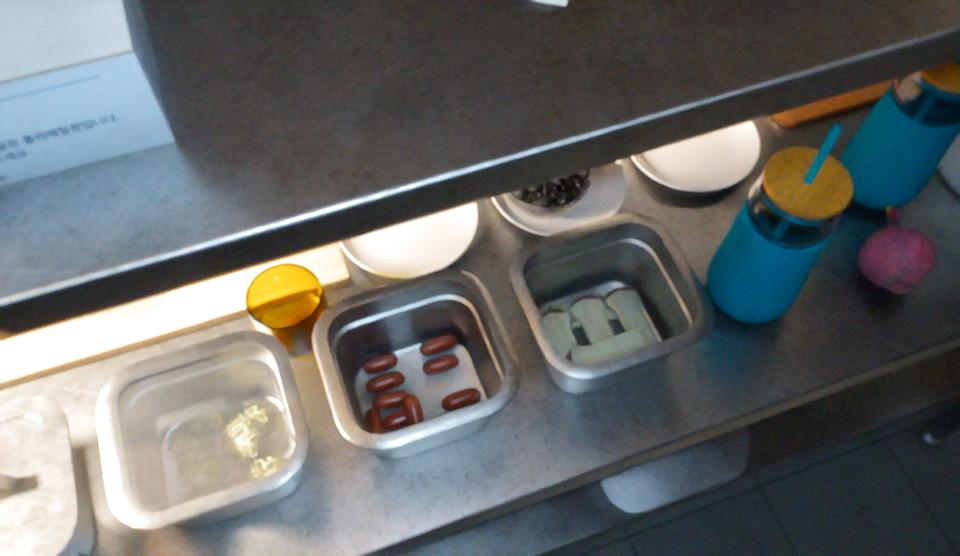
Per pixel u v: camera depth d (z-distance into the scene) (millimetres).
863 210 978
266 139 420
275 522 788
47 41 368
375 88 438
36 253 384
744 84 440
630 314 889
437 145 418
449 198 423
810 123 1048
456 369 870
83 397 854
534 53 452
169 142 419
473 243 953
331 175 408
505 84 440
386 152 416
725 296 866
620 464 829
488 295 802
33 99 370
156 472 795
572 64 448
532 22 464
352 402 805
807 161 756
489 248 950
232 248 395
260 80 441
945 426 1675
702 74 444
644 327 881
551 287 891
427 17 466
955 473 1717
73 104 380
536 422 841
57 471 710
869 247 893
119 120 396
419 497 801
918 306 911
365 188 404
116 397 752
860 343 887
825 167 752
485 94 436
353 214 406
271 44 455
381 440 726
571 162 435
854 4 472
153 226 392
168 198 401
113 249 386
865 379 899
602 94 436
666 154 1012
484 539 1450
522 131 423
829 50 453
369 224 417
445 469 815
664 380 865
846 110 1052
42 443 727
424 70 445
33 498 702
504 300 914
